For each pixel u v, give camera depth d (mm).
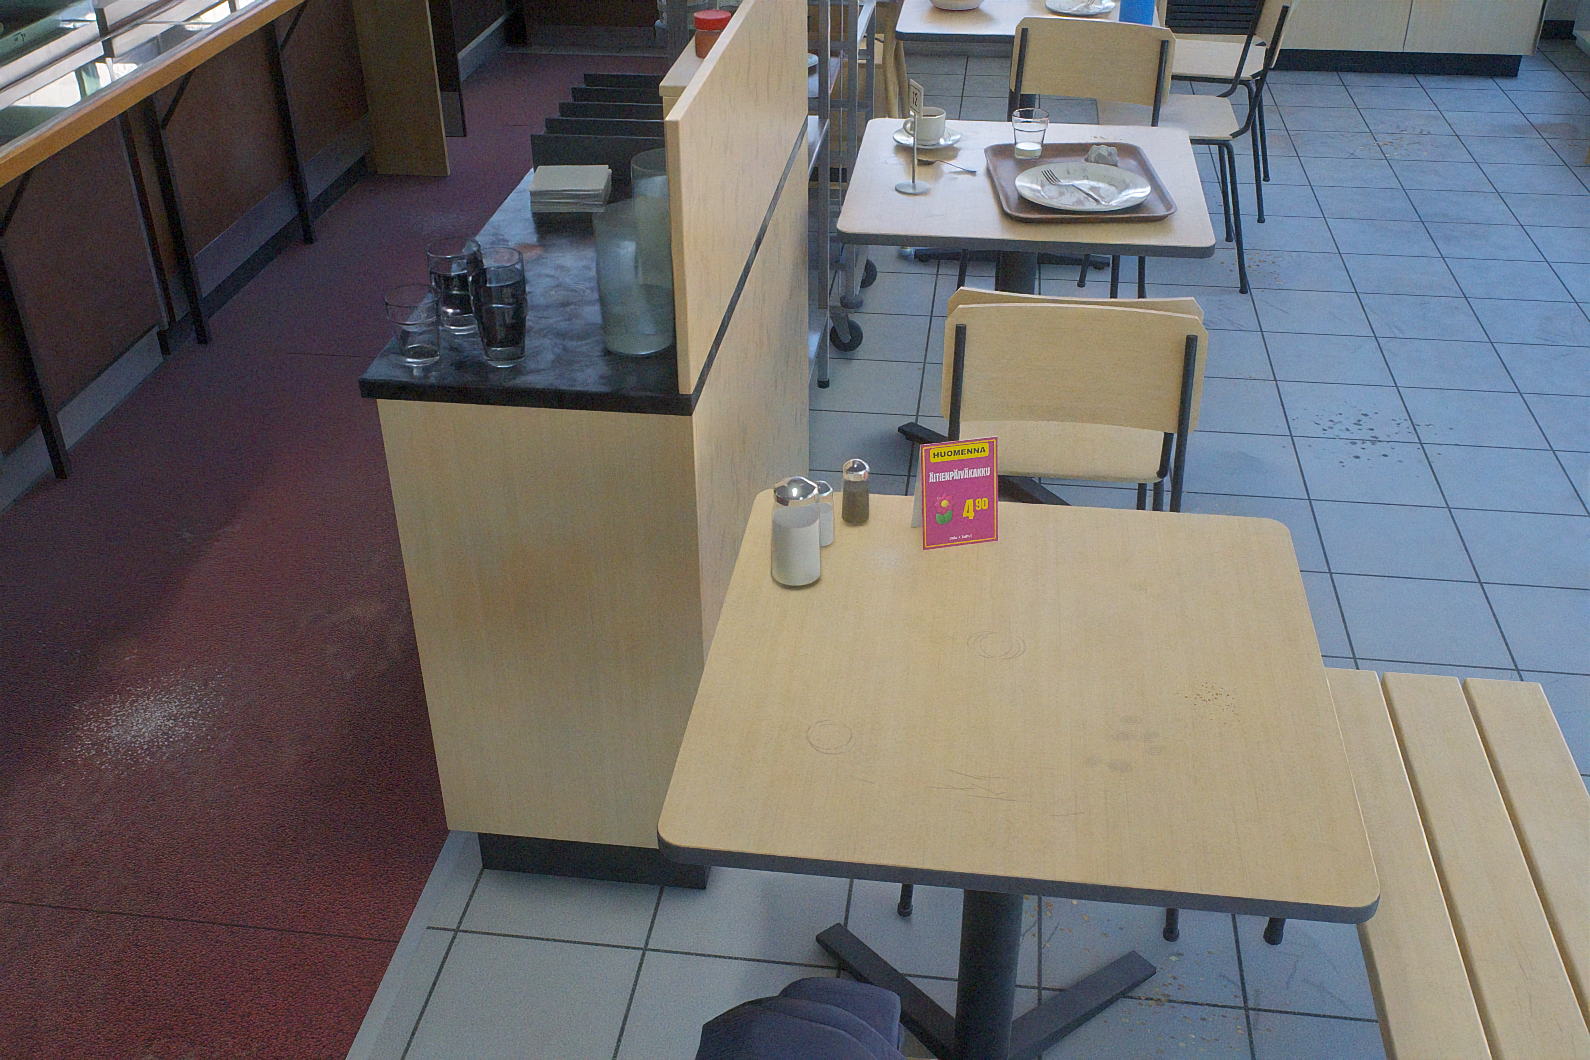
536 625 2250
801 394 3215
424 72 5245
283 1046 2256
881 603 1892
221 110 4343
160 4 3995
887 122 3488
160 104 4026
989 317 2433
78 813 2682
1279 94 6122
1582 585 3212
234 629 3140
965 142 3363
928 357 4160
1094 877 1497
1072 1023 2231
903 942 2411
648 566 2167
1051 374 2464
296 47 4777
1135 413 2463
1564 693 2911
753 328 2504
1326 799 1586
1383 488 3553
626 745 2345
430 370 2087
